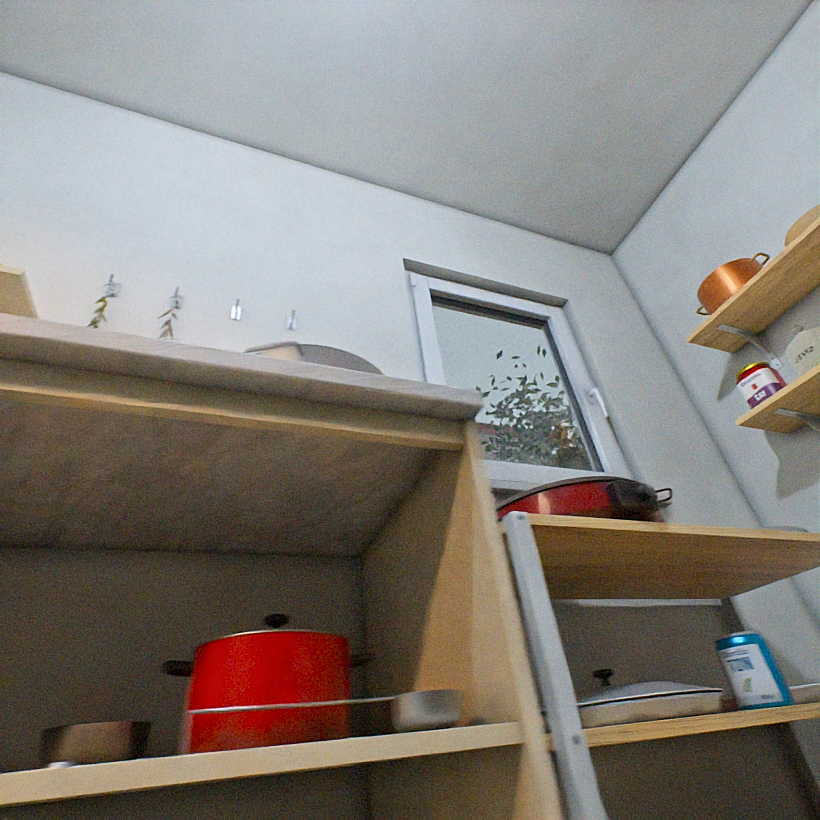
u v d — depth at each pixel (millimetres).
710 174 2085
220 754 384
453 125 1989
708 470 1776
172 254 1468
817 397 1478
